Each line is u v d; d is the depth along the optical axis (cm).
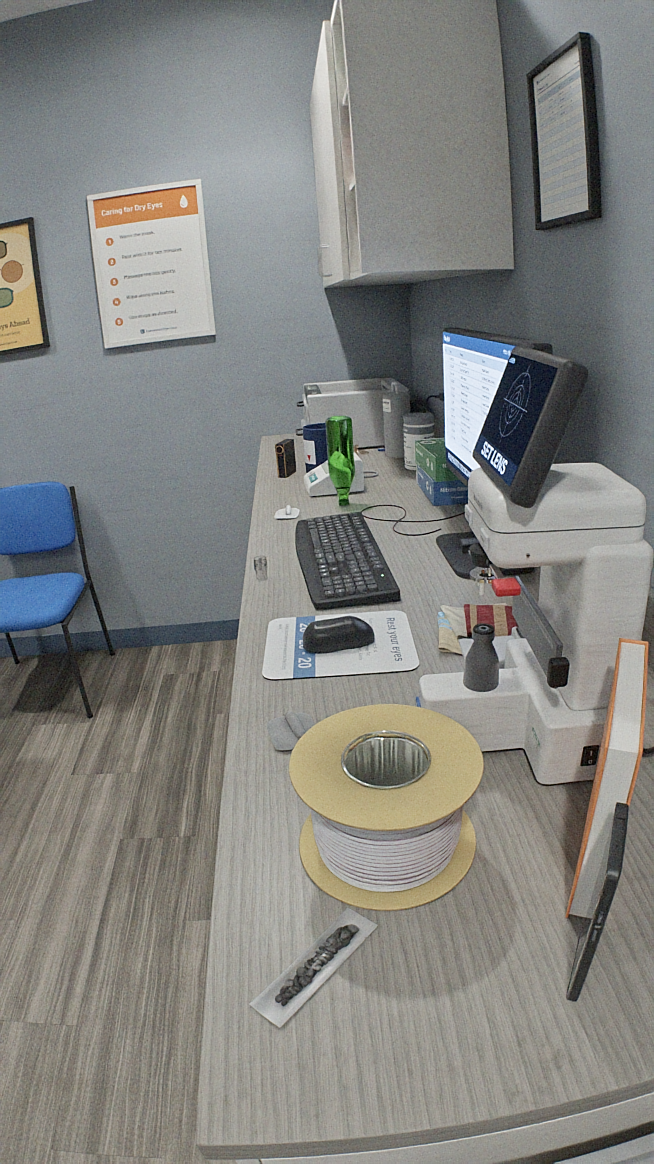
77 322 235.5
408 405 204.9
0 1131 99.2
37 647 290.7
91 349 240.2
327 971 49.5
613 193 81.5
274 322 240.8
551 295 110.8
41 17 183.9
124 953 145.5
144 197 217.2
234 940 53.4
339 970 49.9
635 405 87.4
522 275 123.2
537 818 64.0
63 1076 113.4
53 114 201.5
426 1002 46.2
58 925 153.2
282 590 121.4
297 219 225.3
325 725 64.4
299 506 167.9
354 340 245.2
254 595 120.3
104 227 220.6
